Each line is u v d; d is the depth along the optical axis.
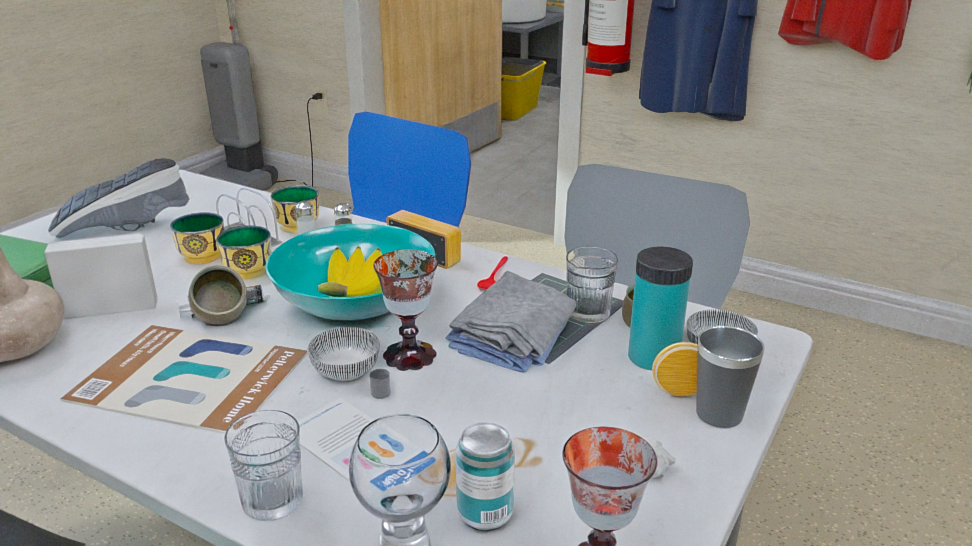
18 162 3.193
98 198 1.609
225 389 1.183
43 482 2.099
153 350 1.275
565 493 0.999
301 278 1.433
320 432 1.099
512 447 0.915
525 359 1.233
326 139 3.789
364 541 0.931
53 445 1.087
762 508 2.012
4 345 1.198
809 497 2.046
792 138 2.703
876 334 2.725
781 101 2.675
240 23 3.781
